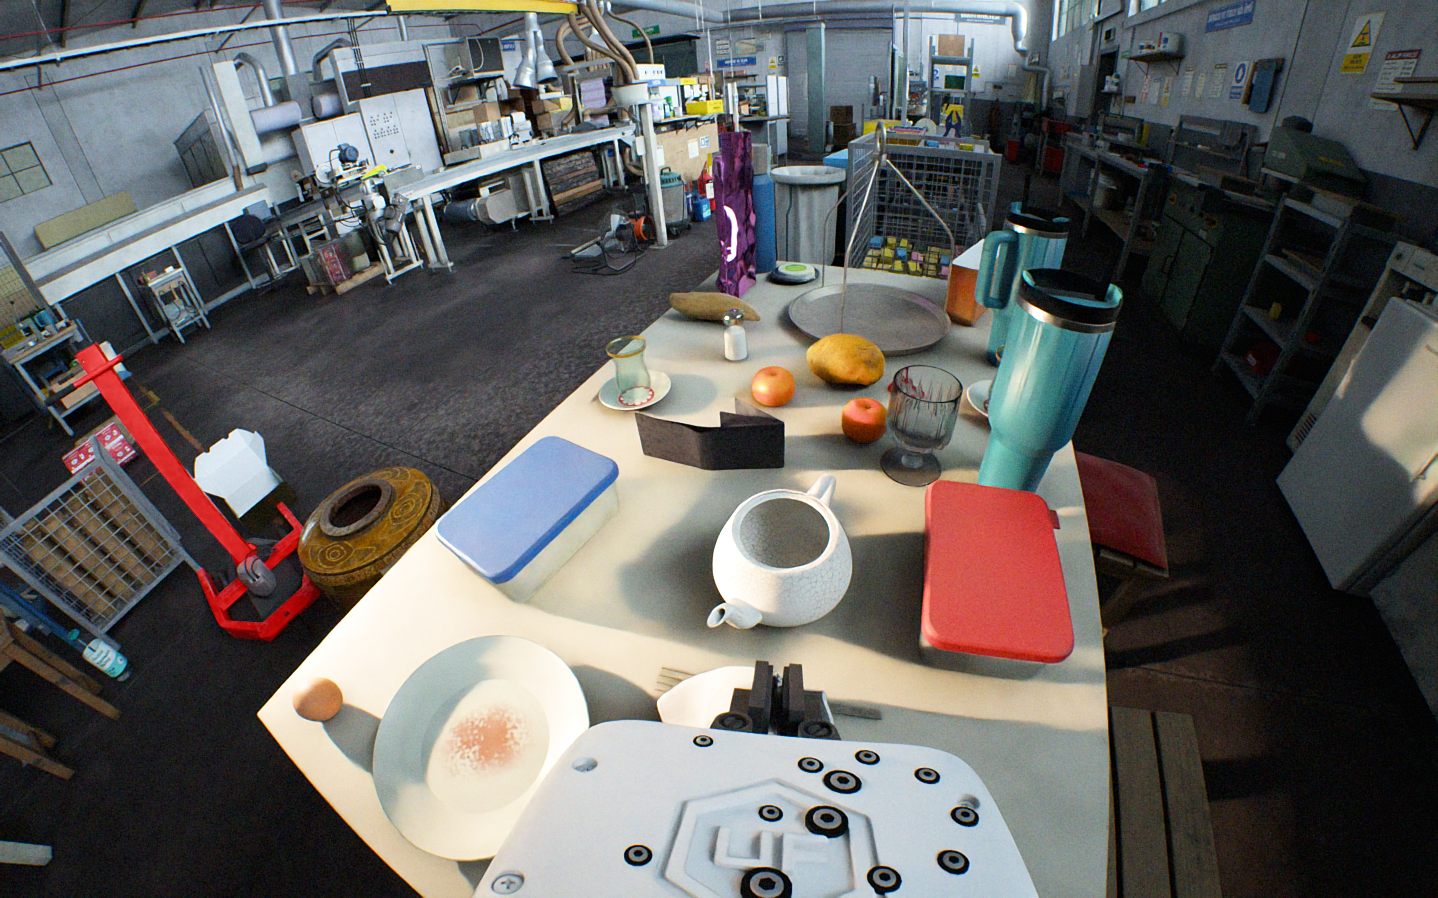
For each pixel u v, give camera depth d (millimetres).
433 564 514
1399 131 976
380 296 3921
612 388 758
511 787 320
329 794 304
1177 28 2761
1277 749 694
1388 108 1006
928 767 94
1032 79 7781
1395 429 772
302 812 810
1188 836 379
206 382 3008
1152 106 3463
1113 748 499
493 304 3268
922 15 8606
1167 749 471
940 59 4546
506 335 2799
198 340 4116
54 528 929
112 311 4018
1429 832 429
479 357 2603
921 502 536
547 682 388
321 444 2066
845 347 691
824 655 405
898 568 469
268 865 697
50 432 2840
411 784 312
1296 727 712
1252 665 868
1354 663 765
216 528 1174
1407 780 518
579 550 522
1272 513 1229
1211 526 1247
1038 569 373
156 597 1308
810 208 2558
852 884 62
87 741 826
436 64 7046
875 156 707
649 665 411
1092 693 334
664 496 579
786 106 6436
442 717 366
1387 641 742
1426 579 648
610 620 450
